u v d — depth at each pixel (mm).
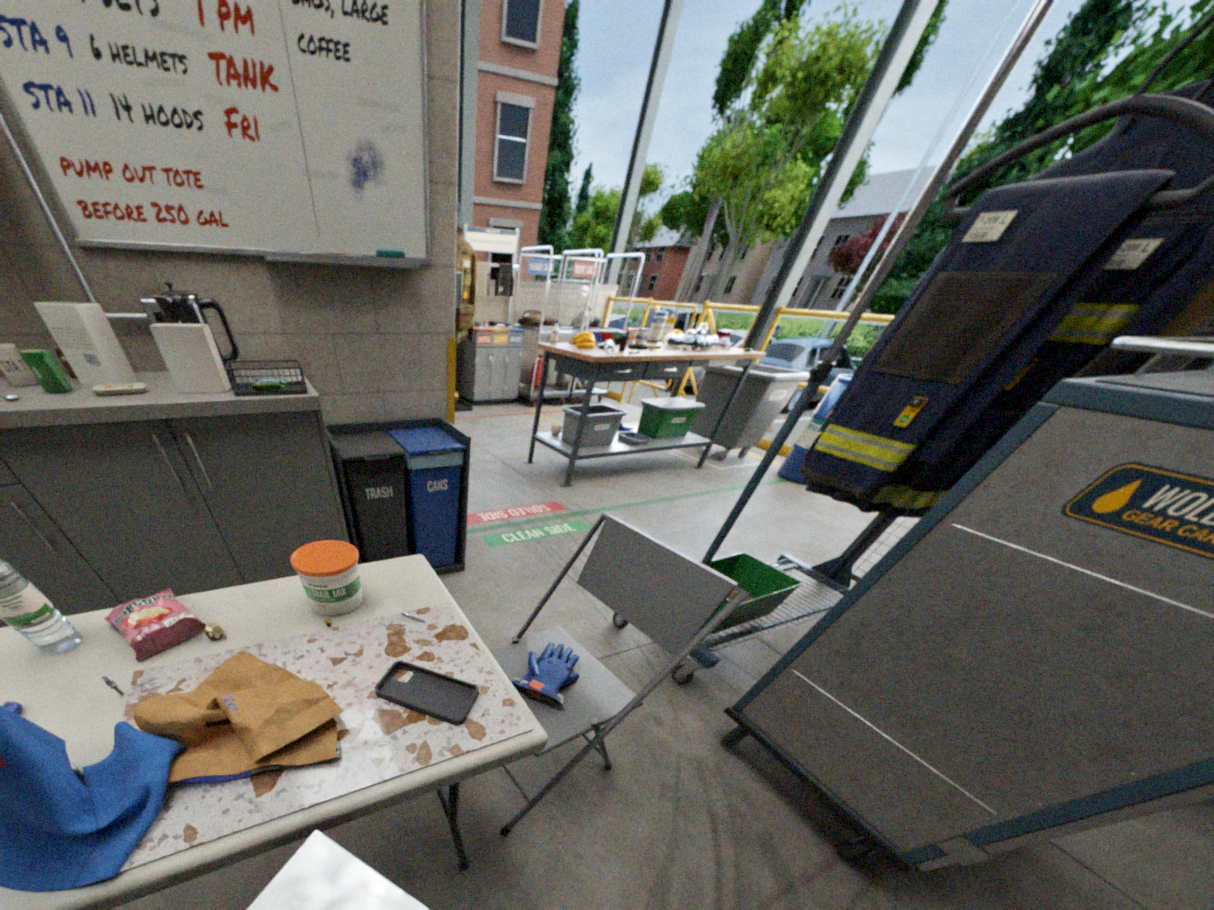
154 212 1179
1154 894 1113
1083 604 640
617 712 951
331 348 1577
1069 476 619
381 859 1117
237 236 1273
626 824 1211
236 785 465
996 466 679
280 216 1277
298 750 492
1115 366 959
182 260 1272
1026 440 646
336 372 1640
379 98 1185
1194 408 519
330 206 1302
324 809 451
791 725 1135
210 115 1099
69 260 1175
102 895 386
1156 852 1200
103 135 1059
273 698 534
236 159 1167
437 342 1699
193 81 1053
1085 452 601
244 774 467
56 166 1066
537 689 943
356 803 460
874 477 1217
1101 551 612
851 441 1247
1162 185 763
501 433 4296
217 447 1249
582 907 1046
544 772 1331
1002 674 741
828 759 1069
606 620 1946
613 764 1361
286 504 1455
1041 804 742
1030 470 650
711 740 1447
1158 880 1141
